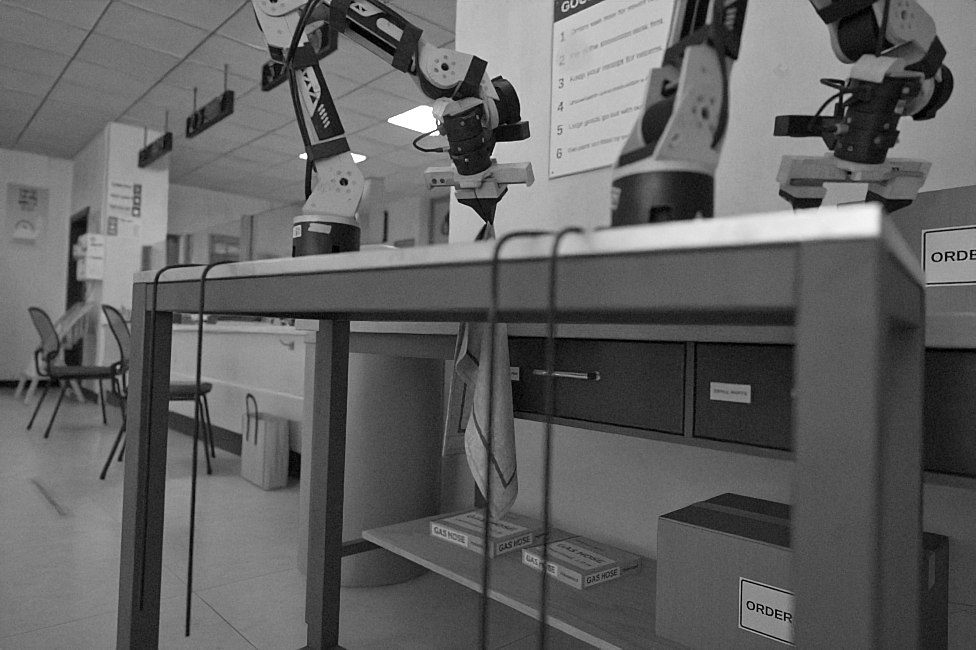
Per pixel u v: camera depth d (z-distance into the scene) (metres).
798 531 0.352
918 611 0.577
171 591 1.829
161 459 0.878
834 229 0.347
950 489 1.206
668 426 0.882
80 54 4.730
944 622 1.084
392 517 1.928
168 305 0.820
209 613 1.695
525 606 1.291
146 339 0.861
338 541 1.123
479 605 1.799
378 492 1.913
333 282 0.615
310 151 0.865
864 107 0.725
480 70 0.928
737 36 0.595
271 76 4.144
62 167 7.723
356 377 1.914
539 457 1.970
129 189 6.365
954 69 1.228
